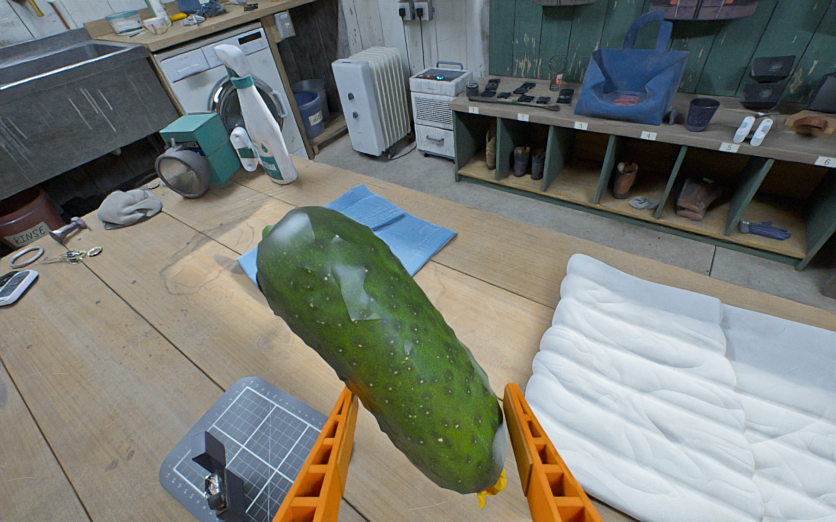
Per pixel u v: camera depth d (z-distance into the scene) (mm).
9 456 416
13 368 509
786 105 1435
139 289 598
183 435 409
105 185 2223
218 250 648
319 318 120
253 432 398
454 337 149
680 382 362
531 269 526
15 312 593
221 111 1977
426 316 138
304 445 382
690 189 1630
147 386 461
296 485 116
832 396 348
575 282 453
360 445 378
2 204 1753
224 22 1867
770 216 1557
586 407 354
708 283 472
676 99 1585
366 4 2274
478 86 1860
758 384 363
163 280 607
